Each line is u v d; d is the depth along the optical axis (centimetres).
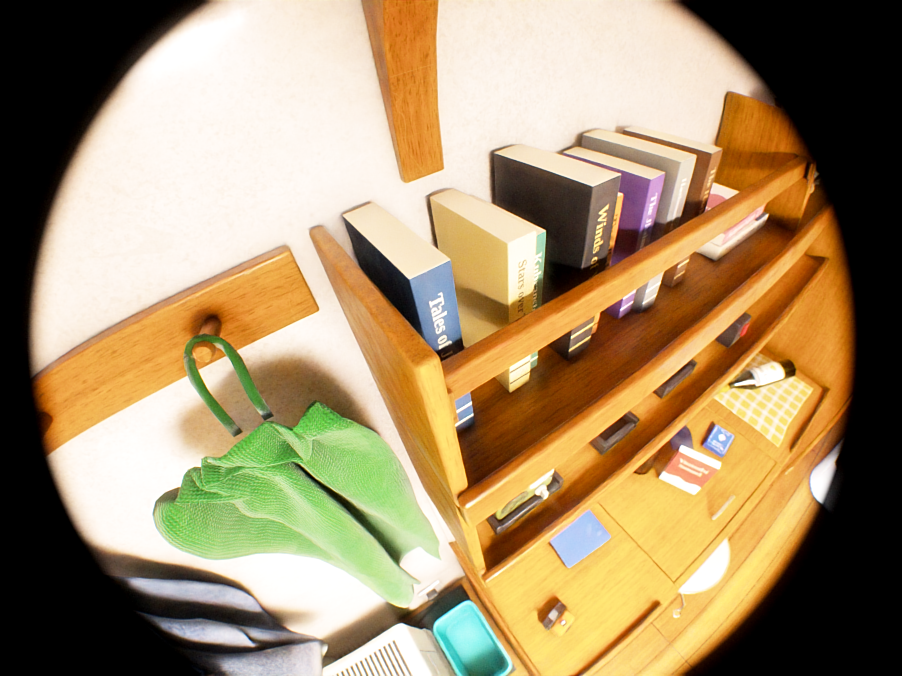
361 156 30.0
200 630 41.6
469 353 26.4
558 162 31.1
